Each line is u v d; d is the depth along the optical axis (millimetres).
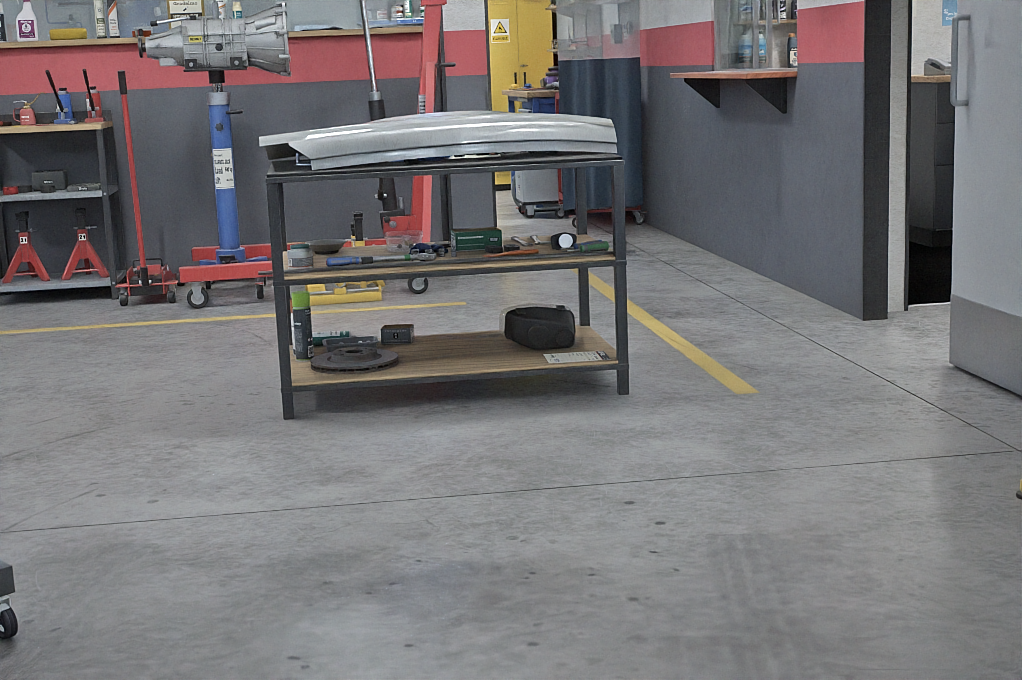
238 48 6928
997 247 4535
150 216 7617
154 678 2641
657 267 7564
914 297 6330
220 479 3927
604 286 7000
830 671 2551
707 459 3924
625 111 9280
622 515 3472
